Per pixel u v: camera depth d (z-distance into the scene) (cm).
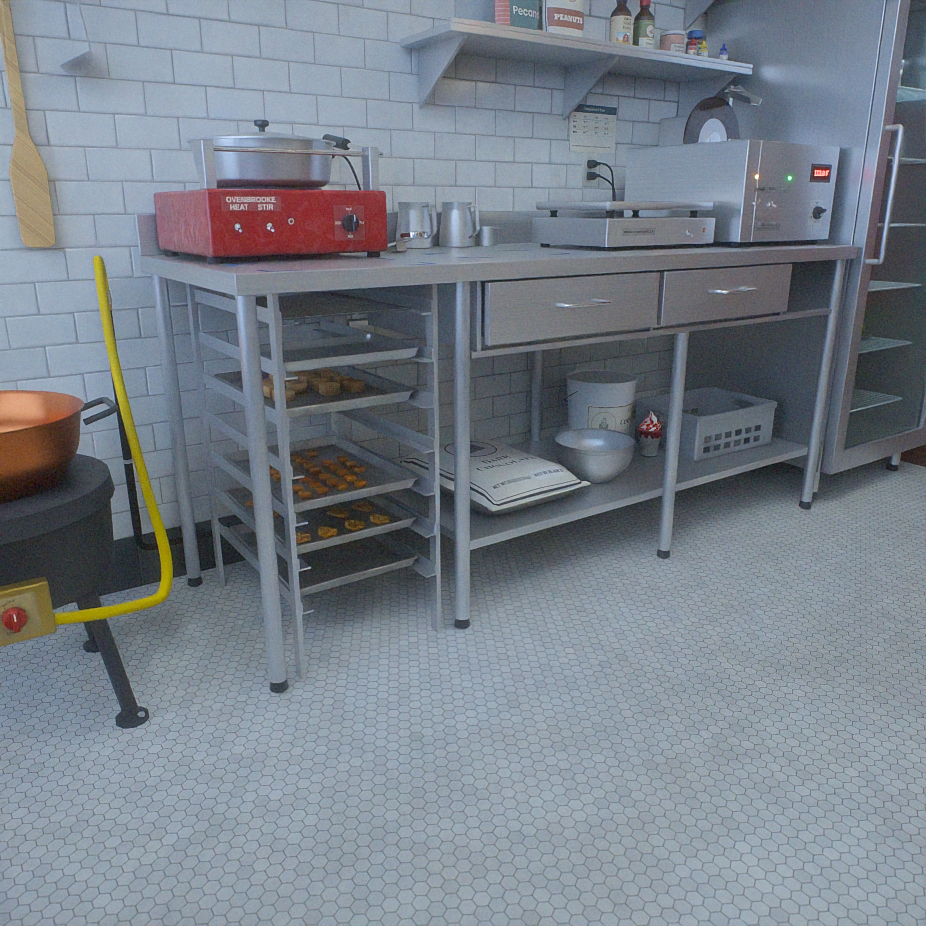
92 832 134.4
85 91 184.3
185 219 173.7
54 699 171.0
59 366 196.3
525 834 134.2
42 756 153.1
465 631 198.9
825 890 122.8
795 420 283.9
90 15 181.0
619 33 244.8
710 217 239.4
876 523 266.5
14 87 173.8
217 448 224.9
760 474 315.6
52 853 129.9
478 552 244.4
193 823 136.5
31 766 150.3
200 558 230.4
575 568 233.5
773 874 125.9
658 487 234.1
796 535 256.8
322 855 129.8
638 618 205.1
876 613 207.3
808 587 221.6
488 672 181.3
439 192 244.2
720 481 307.6
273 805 140.7
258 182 173.1
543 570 232.3
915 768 149.7
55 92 181.0
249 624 202.1
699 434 255.3
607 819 137.5
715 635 196.8
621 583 224.2
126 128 191.2
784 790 144.2
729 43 278.6
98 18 182.0
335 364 168.0
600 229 212.3
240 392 181.7
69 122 184.1
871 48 239.4
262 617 205.6
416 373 256.4
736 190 230.3
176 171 200.0
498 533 201.4
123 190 194.5
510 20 228.3
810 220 249.5
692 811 139.3
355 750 155.2
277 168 172.4
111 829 135.1
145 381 209.0
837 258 246.1
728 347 302.1
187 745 156.5
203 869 126.9
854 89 245.8
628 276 197.8
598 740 158.1
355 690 174.5
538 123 258.2
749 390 297.8
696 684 176.6
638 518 271.0
